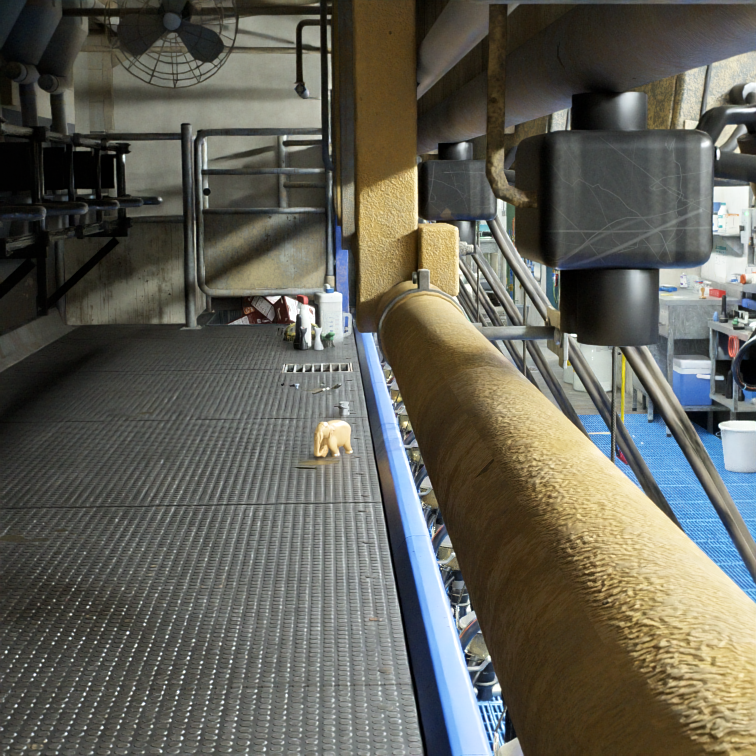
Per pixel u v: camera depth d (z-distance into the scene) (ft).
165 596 9.630
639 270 1.933
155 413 17.359
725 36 1.312
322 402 18.095
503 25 1.901
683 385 31.976
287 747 7.025
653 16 1.464
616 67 1.762
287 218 27.378
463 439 1.704
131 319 27.524
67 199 21.414
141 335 26.393
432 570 9.644
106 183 25.634
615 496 1.248
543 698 0.935
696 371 31.920
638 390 34.734
